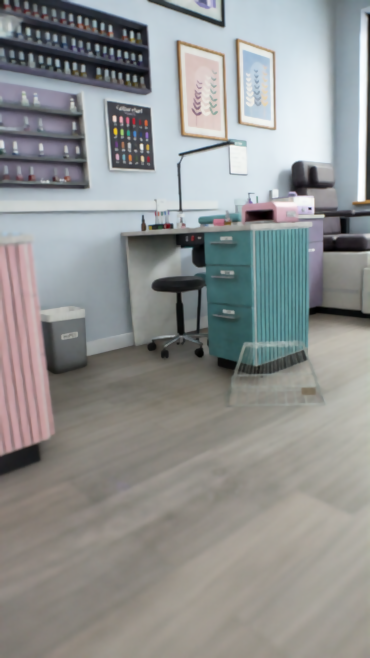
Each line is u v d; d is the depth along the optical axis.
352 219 4.415
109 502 1.279
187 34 3.072
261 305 2.200
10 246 1.375
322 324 3.427
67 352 2.548
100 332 2.922
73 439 1.693
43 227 2.584
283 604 0.895
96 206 2.764
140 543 1.100
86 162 2.643
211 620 0.867
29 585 0.979
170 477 1.395
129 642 0.828
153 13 2.875
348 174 4.362
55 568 1.028
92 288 2.843
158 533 1.135
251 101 3.548
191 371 2.446
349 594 0.910
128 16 2.761
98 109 2.713
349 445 1.534
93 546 1.097
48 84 2.494
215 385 2.205
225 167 3.466
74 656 0.803
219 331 2.371
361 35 4.036
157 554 1.059
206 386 2.198
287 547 1.059
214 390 2.137
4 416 1.429
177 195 3.194
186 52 3.074
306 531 1.111
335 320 3.544
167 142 3.079
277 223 2.206
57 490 1.353
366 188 4.393
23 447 1.494
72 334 2.550
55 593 0.954
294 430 1.672
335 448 1.519
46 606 0.920
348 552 1.029
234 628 0.846
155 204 3.052
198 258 2.658
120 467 1.471
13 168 2.424
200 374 2.387
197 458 1.504
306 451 1.510
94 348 2.894
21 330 1.431
